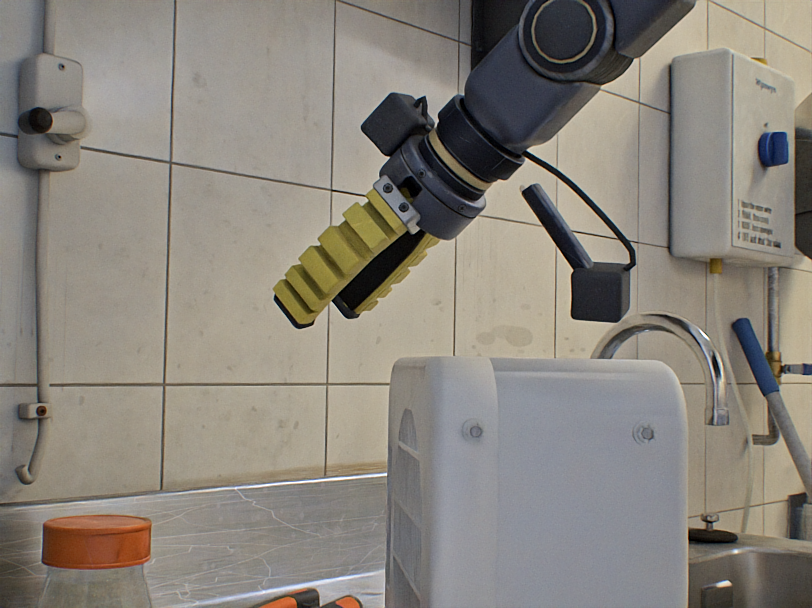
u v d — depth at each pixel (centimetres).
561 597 56.6
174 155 104.1
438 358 59.4
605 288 52.3
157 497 97.1
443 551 56.1
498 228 139.2
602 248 156.1
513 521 56.5
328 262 54.9
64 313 95.5
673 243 167.7
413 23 128.5
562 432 57.0
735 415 183.8
